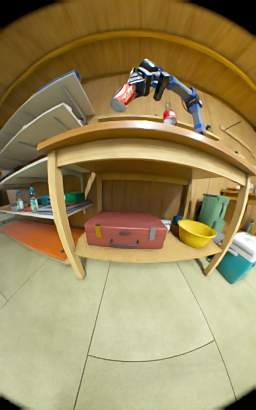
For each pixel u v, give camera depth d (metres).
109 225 0.394
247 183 0.154
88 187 0.841
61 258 0.490
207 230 0.402
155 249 0.399
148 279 0.445
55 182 0.242
